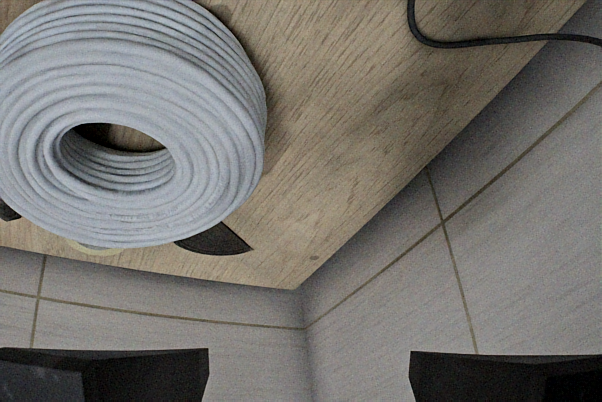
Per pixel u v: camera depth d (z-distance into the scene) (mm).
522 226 283
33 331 387
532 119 290
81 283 437
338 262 488
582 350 223
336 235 436
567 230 251
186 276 478
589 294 228
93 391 81
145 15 198
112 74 193
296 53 262
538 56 290
